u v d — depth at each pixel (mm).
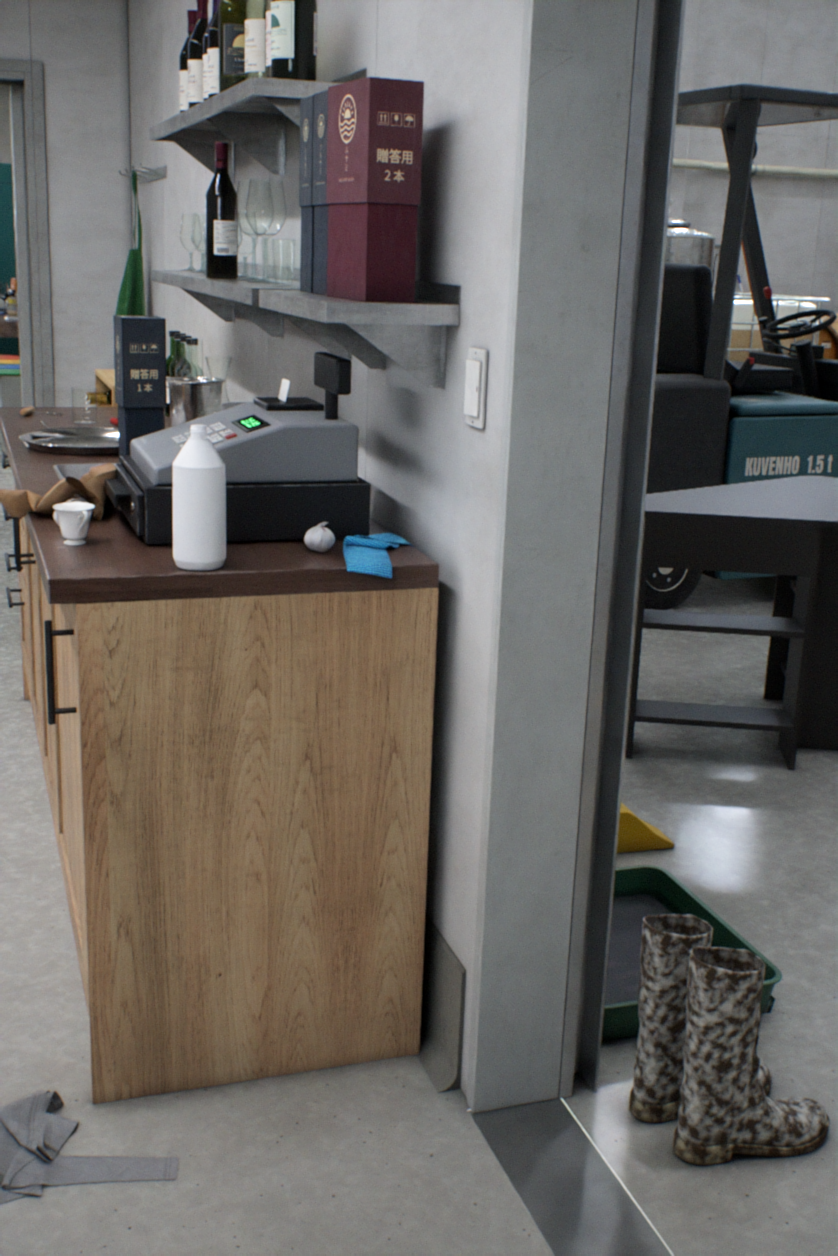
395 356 2321
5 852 3326
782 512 3952
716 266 15489
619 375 2100
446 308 2244
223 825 2308
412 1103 2408
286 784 2324
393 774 2383
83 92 5933
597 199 2014
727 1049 2215
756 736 4331
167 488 2334
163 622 2182
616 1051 2588
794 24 15010
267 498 2393
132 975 2329
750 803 3795
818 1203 2189
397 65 2493
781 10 14920
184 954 2349
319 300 2229
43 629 3224
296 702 2290
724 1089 2241
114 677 2181
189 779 2267
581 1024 2491
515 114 1994
